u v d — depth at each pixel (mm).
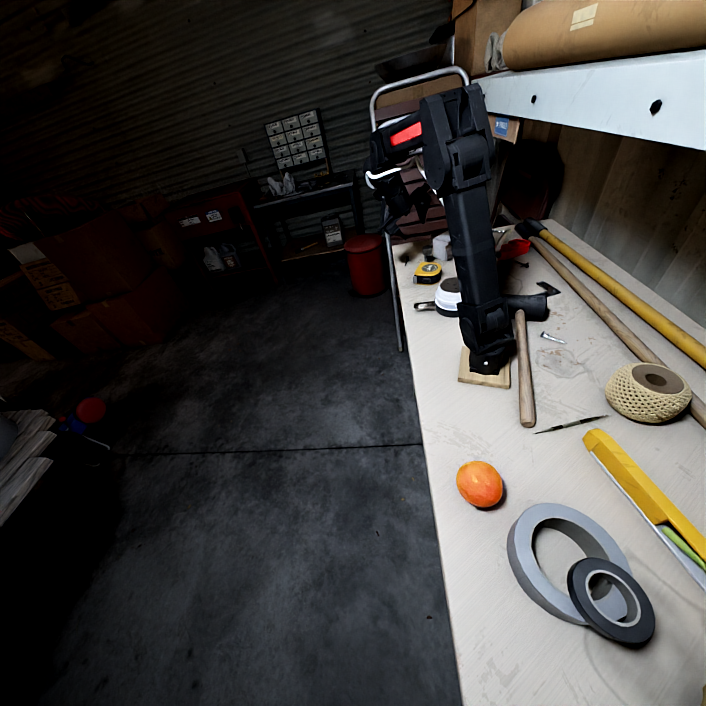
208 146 2363
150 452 1567
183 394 1868
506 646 290
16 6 1814
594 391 471
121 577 1120
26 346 2554
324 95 2074
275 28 1843
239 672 846
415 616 853
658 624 276
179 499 1319
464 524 378
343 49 1895
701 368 456
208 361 2075
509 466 418
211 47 1921
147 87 2096
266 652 867
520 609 307
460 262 453
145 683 871
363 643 835
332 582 962
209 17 1816
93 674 914
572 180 891
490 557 346
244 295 2730
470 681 278
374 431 1356
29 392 2348
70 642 993
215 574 1057
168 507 1301
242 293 2773
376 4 1742
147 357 2314
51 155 2451
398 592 904
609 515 348
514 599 314
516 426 459
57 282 2196
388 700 743
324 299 2337
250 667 849
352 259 2009
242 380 1836
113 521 1309
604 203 771
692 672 250
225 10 1789
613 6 349
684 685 247
